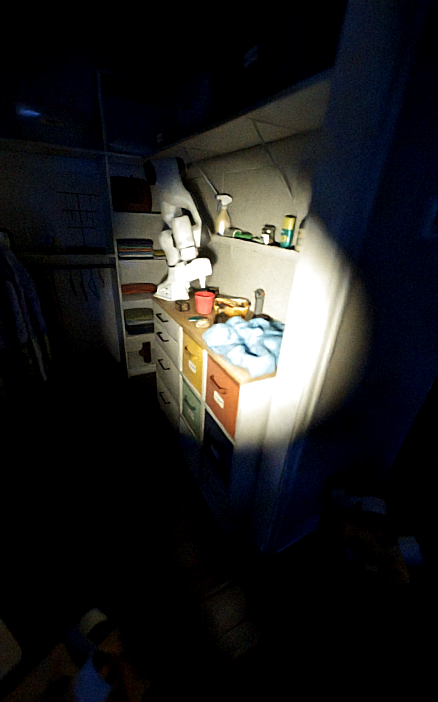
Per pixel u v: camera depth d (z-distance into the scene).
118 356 2.816
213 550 1.318
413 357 1.128
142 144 1.874
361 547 0.812
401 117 0.596
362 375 1.003
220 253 1.782
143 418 2.112
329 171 0.660
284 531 1.307
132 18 1.676
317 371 0.846
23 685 0.612
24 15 1.616
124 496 1.537
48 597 1.128
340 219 0.656
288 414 0.953
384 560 0.890
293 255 1.041
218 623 1.086
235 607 1.132
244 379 0.925
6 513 1.419
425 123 0.633
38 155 1.888
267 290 1.426
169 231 1.476
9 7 1.580
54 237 1.960
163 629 1.061
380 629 0.929
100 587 1.167
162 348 1.784
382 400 1.172
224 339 1.090
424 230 0.779
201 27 1.548
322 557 1.064
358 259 0.728
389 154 0.625
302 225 1.019
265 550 1.281
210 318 1.422
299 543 1.368
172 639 1.038
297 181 1.110
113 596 0.756
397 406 1.273
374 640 0.976
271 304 1.417
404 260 0.820
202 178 1.823
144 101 2.012
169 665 0.979
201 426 1.387
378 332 0.927
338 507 1.036
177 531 1.386
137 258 2.162
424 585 0.874
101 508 1.470
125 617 0.752
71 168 1.996
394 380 1.141
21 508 1.446
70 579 1.186
